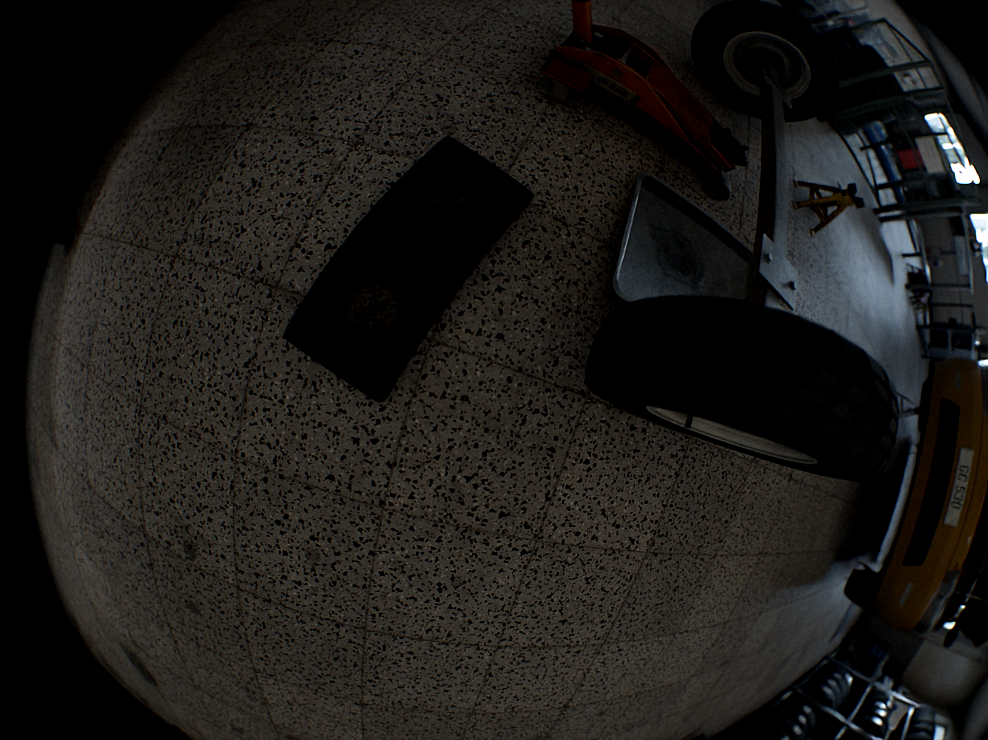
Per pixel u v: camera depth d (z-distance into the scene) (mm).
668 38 585
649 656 843
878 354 1390
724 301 274
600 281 609
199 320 325
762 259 409
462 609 587
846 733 1117
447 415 535
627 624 771
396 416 502
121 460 235
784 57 400
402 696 551
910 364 2058
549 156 531
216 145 241
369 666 515
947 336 2168
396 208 424
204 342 337
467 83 436
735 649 1096
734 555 915
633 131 590
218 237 312
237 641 376
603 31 399
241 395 385
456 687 603
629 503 704
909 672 1820
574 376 614
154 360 279
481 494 575
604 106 553
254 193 327
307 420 442
